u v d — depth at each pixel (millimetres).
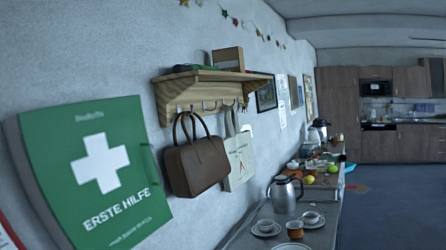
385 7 1798
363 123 4034
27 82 323
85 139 375
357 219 2530
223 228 1151
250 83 1317
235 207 1287
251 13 1459
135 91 653
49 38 343
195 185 769
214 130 1105
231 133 1130
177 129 857
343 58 4273
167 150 748
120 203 450
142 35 637
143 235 499
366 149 4190
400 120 4255
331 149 2657
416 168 3889
